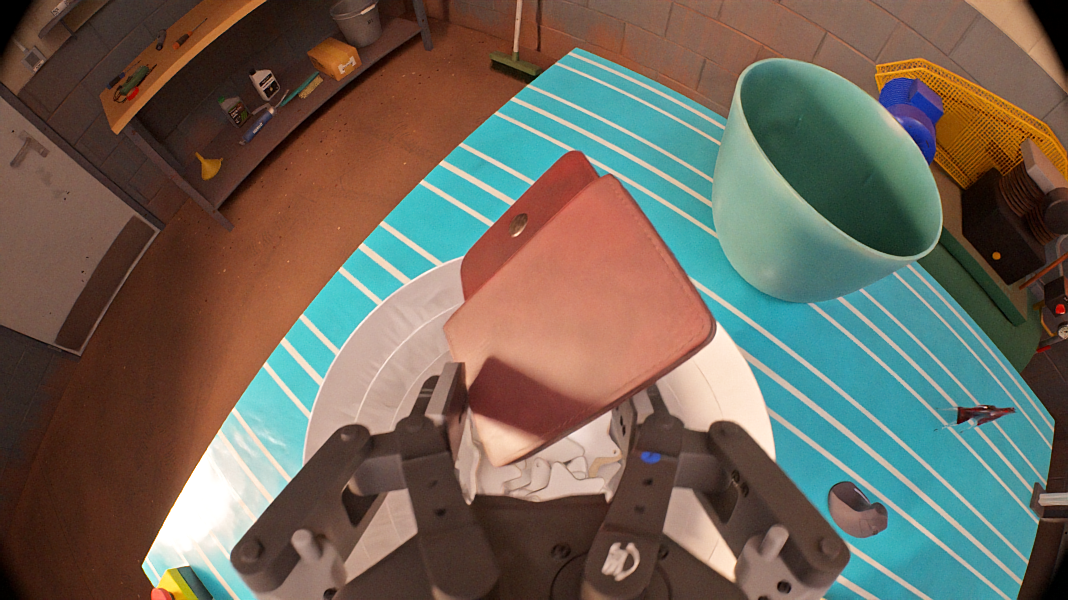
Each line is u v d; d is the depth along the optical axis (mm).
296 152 1840
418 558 72
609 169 615
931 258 853
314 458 98
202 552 425
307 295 1549
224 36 1409
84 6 696
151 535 1177
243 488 464
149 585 1085
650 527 72
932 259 851
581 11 1600
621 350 122
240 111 1658
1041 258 546
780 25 1068
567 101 671
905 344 496
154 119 1350
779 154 537
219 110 1676
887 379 480
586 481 364
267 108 1665
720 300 535
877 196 435
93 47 844
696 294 114
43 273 1105
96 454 1298
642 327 119
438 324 297
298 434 492
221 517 447
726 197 436
